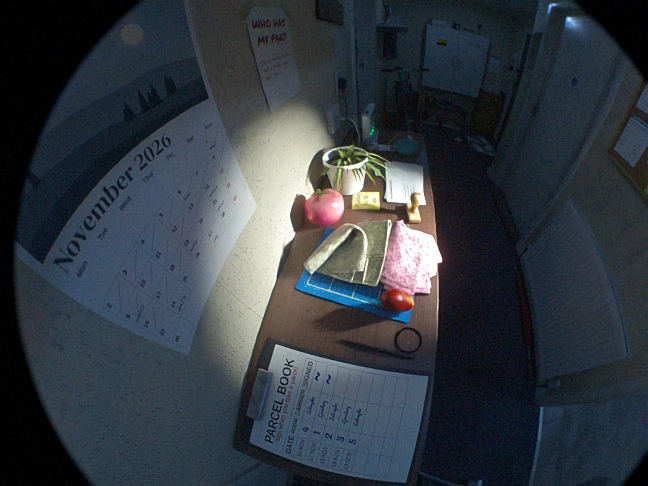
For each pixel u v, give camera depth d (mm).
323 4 245
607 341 416
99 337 78
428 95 2659
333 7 290
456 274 1340
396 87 2516
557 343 752
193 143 162
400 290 395
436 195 1769
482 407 879
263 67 215
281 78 273
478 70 1873
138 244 124
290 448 262
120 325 103
